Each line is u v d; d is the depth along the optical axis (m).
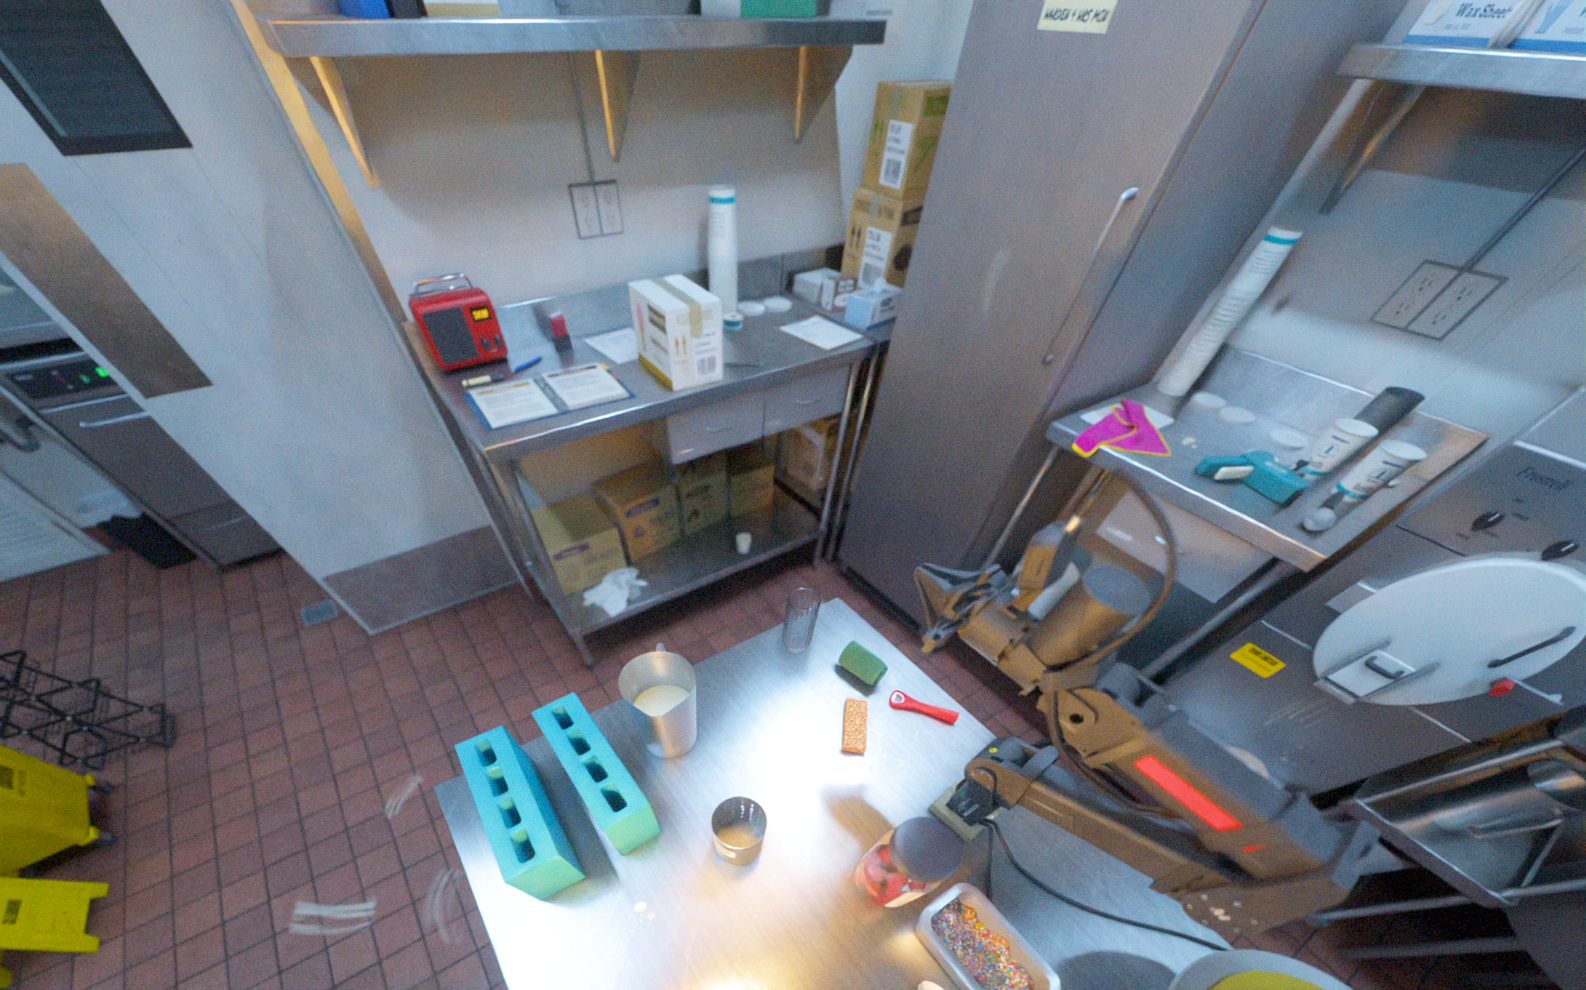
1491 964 1.395
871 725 0.716
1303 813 0.330
